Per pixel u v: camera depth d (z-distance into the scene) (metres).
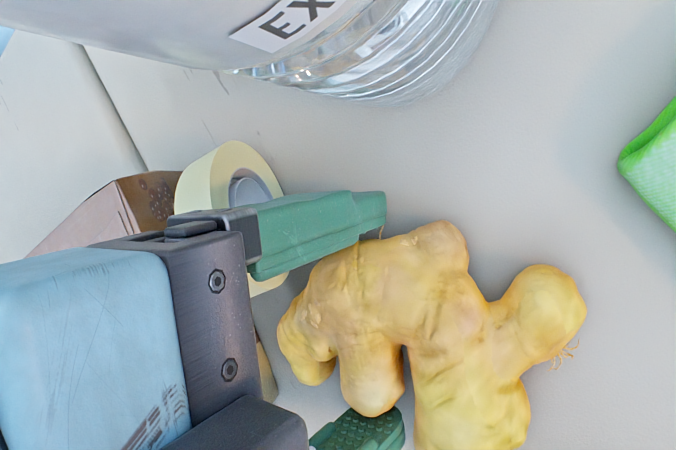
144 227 0.182
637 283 0.159
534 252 0.170
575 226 0.163
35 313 0.068
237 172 0.182
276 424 0.086
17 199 0.274
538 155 0.164
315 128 0.195
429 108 0.176
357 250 0.165
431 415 0.161
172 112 0.221
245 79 0.204
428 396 0.159
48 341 0.069
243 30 0.053
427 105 0.176
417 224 0.185
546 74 0.159
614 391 0.167
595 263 0.163
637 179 0.142
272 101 0.200
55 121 0.252
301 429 0.087
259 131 0.205
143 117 0.228
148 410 0.083
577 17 0.153
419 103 0.177
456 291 0.154
